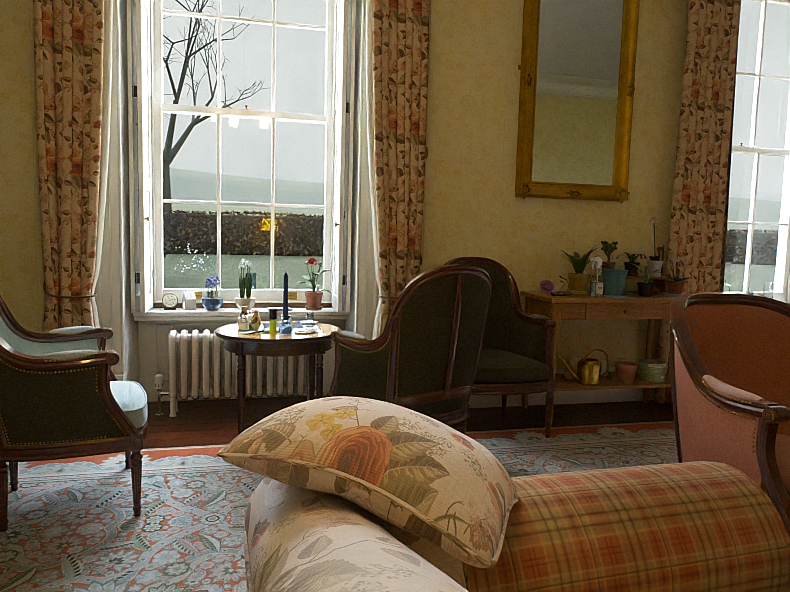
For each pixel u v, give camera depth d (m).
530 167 3.748
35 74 2.953
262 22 3.778
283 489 0.852
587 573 0.937
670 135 3.989
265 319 3.733
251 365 3.558
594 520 0.988
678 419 2.054
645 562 0.970
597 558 0.951
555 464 2.894
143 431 2.272
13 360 2.015
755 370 2.214
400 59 3.346
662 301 3.592
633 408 3.920
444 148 3.635
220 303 3.676
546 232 3.848
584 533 0.969
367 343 2.527
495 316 3.672
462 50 3.600
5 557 1.955
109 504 2.348
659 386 3.683
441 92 3.595
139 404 2.304
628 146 3.859
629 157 3.870
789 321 2.211
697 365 1.900
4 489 2.101
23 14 3.047
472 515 0.702
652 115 3.943
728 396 1.751
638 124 3.925
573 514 0.990
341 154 3.571
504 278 3.701
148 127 3.511
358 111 3.524
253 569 0.733
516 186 3.746
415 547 0.906
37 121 2.971
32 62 3.078
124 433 2.203
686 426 1.969
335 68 3.830
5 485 2.106
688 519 1.030
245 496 2.452
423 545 0.910
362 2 3.420
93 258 3.087
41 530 2.134
